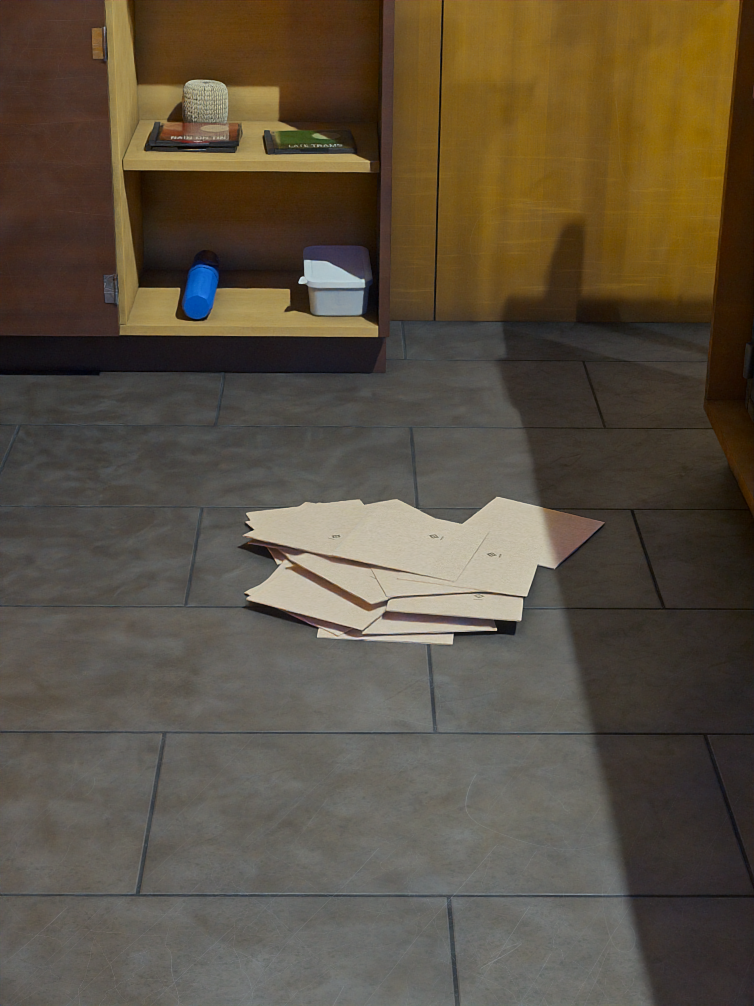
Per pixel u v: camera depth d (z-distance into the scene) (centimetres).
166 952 175.7
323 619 232.3
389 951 176.3
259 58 317.6
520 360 321.1
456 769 204.8
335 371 314.5
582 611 238.4
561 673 224.1
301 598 237.3
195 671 223.4
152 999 169.7
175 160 297.5
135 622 234.3
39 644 228.9
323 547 246.8
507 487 273.0
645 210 331.1
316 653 227.7
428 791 200.8
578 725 213.4
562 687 221.1
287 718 214.0
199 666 224.5
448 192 329.3
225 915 180.9
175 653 227.3
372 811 197.3
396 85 321.5
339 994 170.6
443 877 186.9
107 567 248.0
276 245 331.0
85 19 283.4
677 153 327.0
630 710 216.5
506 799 199.6
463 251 333.7
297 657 226.8
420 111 323.4
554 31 318.2
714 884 186.4
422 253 333.8
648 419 297.5
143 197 327.1
